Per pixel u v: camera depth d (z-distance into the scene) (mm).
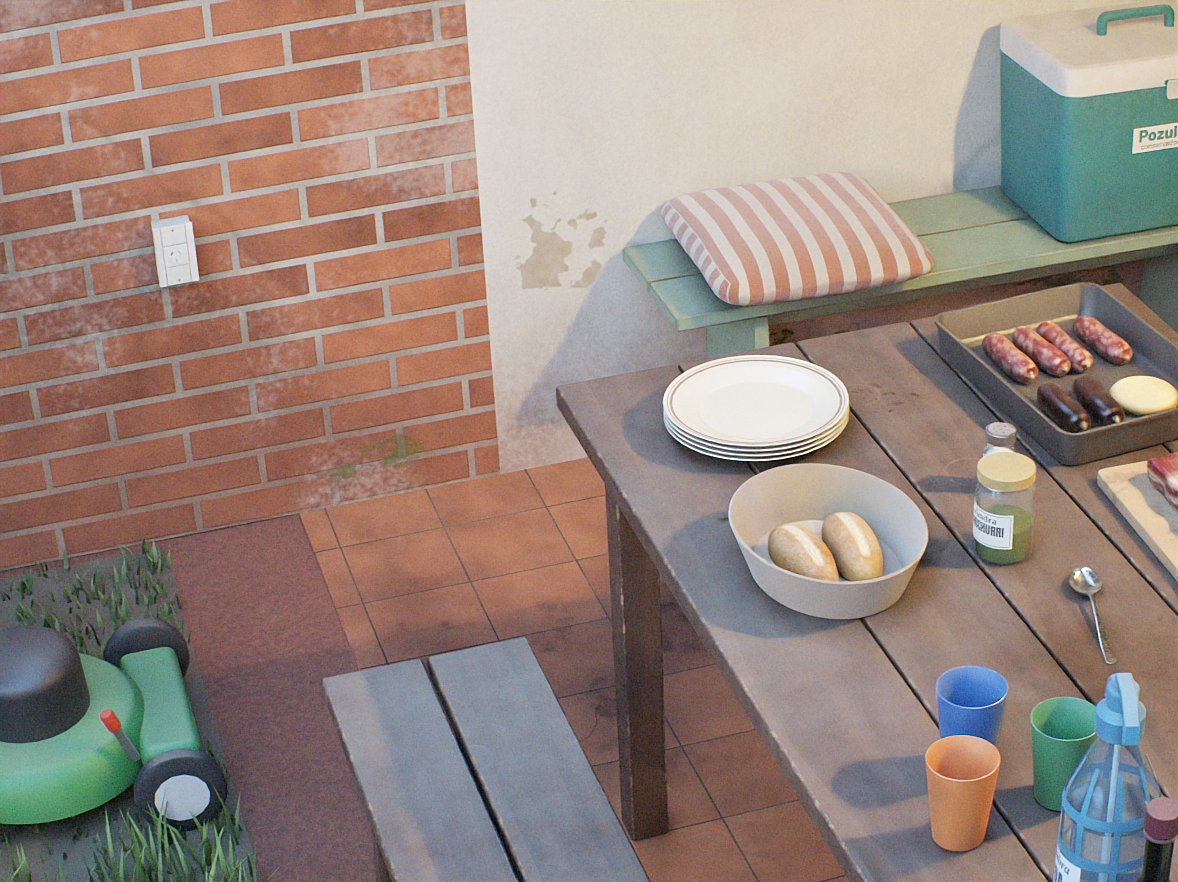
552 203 4407
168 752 3667
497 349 4520
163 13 4010
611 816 3013
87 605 4311
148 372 4327
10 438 4305
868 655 2757
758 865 3599
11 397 4267
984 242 4417
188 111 4110
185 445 4421
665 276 4351
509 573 4345
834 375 3347
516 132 4317
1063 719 2498
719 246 4207
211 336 4331
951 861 2427
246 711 4015
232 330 4338
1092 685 2679
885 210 4304
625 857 2941
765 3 4336
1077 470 3091
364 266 4356
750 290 4121
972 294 4778
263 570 4399
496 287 4456
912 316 4760
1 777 3631
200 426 4412
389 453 4559
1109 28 4384
